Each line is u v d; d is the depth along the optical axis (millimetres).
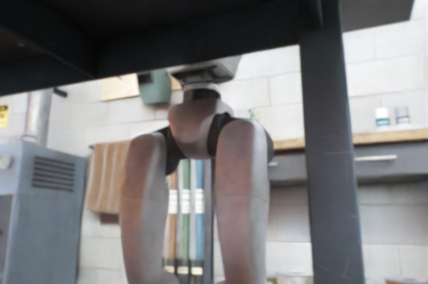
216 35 611
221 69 853
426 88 1964
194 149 786
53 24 600
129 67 669
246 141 691
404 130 1548
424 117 1935
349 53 2160
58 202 2418
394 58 2060
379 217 1917
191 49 624
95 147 2592
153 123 2588
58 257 2378
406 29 2064
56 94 2899
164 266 2326
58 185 2429
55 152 2429
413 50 2026
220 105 785
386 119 1881
